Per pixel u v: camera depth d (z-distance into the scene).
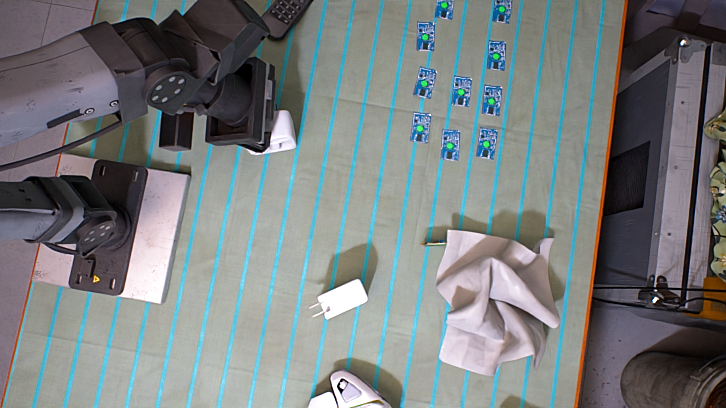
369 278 0.760
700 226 0.983
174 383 0.740
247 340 0.748
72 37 0.421
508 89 0.792
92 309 0.748
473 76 0.793
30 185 0.544
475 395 0.746
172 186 0.750
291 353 0.747
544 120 0.789
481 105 0.789
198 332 0.747
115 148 0.772
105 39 0.431
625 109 1.210
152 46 0.450
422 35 0.797
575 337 0.757
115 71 0.424
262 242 0.762
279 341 0.748
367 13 0.800
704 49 1.018
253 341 0.748
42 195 0.549
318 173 0.774
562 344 0.755
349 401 0.698
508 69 0.796
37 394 0.734
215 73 0.534
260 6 0.798
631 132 1.163
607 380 1.520
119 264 0.728
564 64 0.798
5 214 0.489
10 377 0.736
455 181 0.776
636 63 1.620
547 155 0.783
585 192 0.779
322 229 0.766
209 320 0.749
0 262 1.521
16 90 0.384
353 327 0.752
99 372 0.739
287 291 0.756
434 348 0.751
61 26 1.596
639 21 1.216
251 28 0.506
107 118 0.776
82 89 0.412
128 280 0.736
